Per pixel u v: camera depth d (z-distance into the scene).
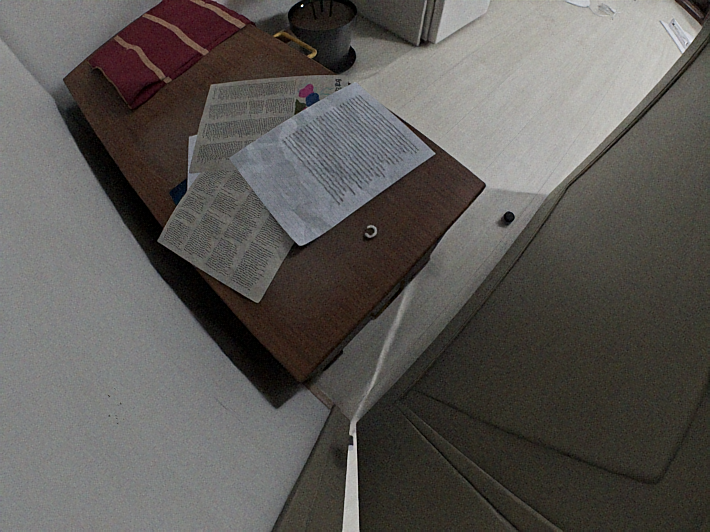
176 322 0.433
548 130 1.178
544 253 0.570
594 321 0.239
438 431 0.371
